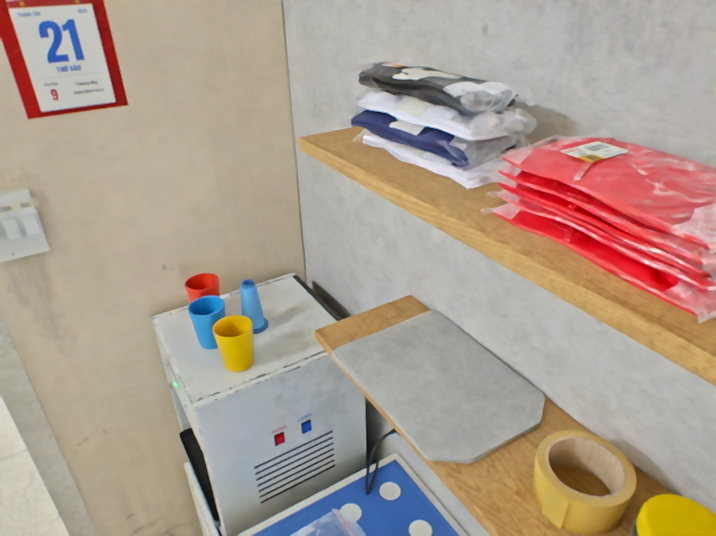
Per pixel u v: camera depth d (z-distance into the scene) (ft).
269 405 3.306
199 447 4.255
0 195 3.075
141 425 4.334
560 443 1.968
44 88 2.942
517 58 1.988
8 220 3.113
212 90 3.501
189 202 3.744
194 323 3.359
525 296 2.312
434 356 2.591
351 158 2.045
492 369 2.497
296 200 4.191
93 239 3.510
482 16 2.076
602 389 2.087
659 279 1.187
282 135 3.895
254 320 3.572
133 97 3.273
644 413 1.948
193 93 3.447
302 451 3.651
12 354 3.543
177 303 4.032
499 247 1.404
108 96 3.123
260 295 4.014
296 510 3.531
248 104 3.665
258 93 3.669
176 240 3.814
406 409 2.291
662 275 1.197
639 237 1.157
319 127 3.554
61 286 3.532
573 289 1.229
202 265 4.006
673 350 1.053
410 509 3.503
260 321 3.605
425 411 2.277
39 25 2.811
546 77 1.902
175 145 3.527
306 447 3.658
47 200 3.268
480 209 1.597
